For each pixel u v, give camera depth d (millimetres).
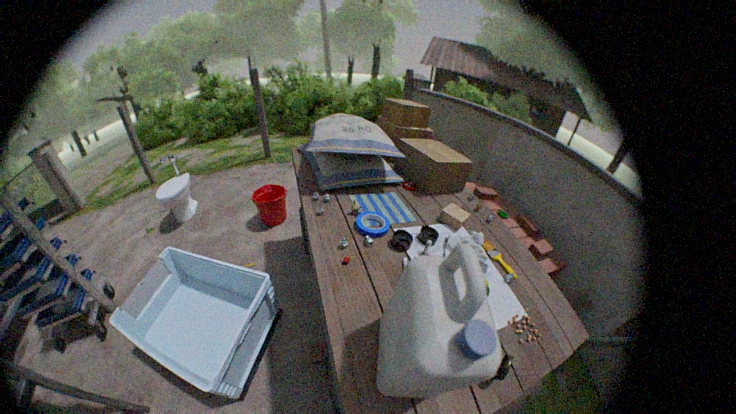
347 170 842
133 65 5458
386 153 723
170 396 925
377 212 706
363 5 5849
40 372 821
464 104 1639
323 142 736
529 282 501
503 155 1416
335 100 3528
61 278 847
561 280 1042
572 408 617
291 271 1522
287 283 1453
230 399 947
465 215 659
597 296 731
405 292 290
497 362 184
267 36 8561
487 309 221
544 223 1157
